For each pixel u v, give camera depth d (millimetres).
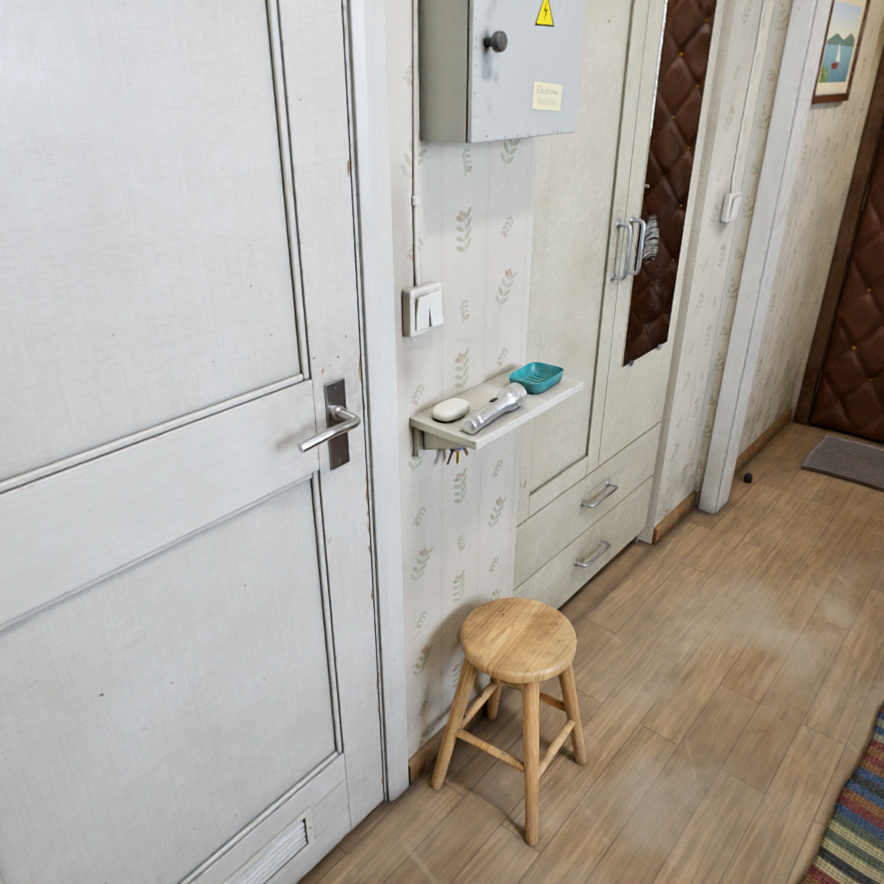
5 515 843
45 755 992
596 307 1859
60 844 1055
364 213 1114
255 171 975
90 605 977
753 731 1903
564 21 1194
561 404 1869
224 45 891
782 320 3010
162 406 972
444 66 1092
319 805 1513
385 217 1145
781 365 3212
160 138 865
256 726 1307
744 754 1839
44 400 851
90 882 1119
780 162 2258
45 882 1054
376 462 1311
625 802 1718
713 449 2737
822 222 3037
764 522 2785
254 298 1034
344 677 1447
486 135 1129
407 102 1127
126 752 1098
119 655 1037
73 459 890
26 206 777
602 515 2277
